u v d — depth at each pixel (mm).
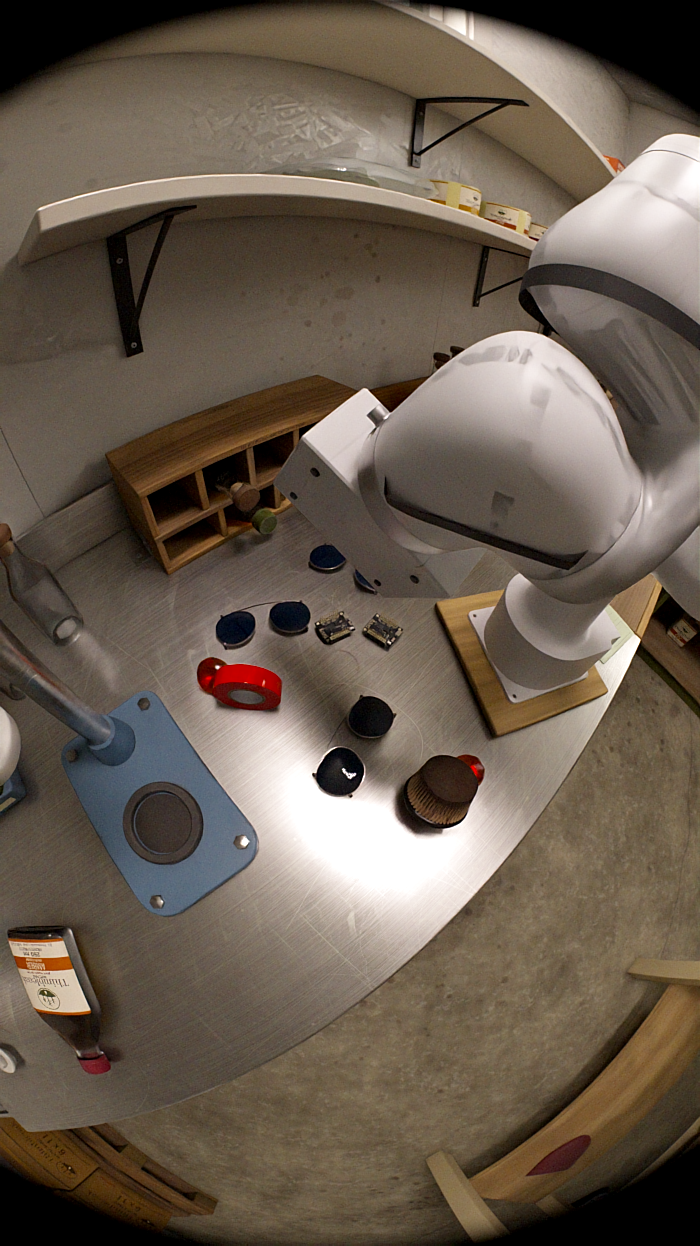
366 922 295
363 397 196
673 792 1155
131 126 113
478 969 860
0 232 142
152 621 469
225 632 453
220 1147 377
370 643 464
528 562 139
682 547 201
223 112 148
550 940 893
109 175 167
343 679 437
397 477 146
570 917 932
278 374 576
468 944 914
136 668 431
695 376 77
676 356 76
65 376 348
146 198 124
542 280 85
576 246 69
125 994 227
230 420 488
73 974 205
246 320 461
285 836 340
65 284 257
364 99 178
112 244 250
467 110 191
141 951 259
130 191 113
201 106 126
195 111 131
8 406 316
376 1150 406
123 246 261
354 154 285
